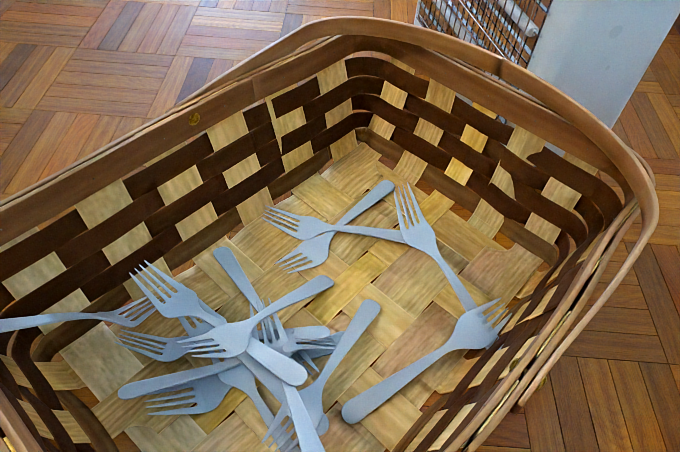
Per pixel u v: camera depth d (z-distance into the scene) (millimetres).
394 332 435
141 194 414
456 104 493
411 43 470
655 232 525
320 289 441
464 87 473
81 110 601
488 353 392
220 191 469
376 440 380
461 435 258
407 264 478
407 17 772
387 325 439
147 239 430
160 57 676
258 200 503
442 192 533
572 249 506
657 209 338
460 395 363
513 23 484
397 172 557
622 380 421
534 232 482
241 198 486
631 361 433
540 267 490
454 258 488
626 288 479
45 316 342
